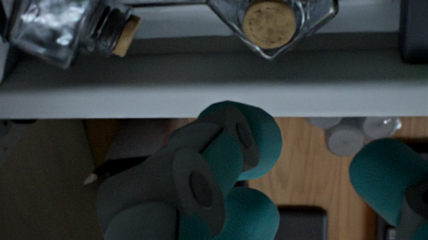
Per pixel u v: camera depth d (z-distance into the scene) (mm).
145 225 112
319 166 659
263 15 279
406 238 183
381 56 349
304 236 708
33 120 487
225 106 163
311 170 664
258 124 172
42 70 384
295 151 652
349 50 360
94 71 374
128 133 603
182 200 117
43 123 580
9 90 371
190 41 374
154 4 363
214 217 126
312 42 362
